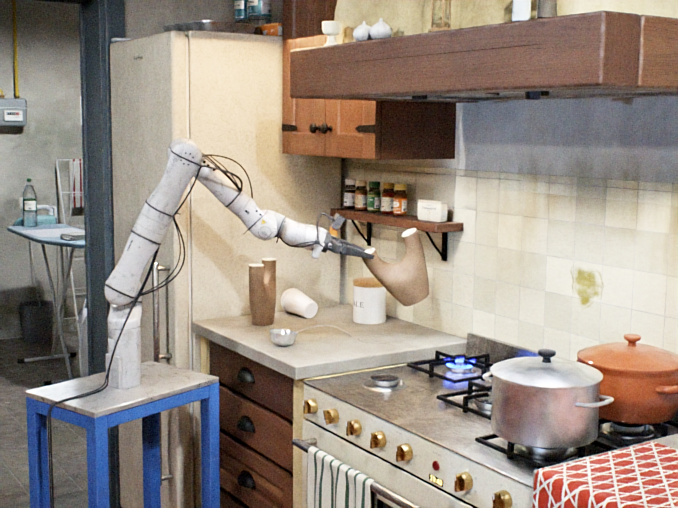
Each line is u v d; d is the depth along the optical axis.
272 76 3.202
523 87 1.792
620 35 1.641
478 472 1.963
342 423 2.407
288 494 2.696
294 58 2.508
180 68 3.021
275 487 2.778
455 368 2.642
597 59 1.632
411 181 3.085
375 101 2.725
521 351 2.663
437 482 2.084
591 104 2.428
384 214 3.100
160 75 3.091
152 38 3.129
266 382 2.767
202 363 3.152
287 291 3.232
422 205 2.929
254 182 3.213
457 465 2.021
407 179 3.103
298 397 2.610
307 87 2.461
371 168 3.275
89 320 3.852
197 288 3.146
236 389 2.943
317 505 2.396
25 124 6.574
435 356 2.747
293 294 3.217
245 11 3.627
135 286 2.645
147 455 3.002
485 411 2.288
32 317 6.634
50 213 6.341
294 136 3.133
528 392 1.905
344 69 2.307
